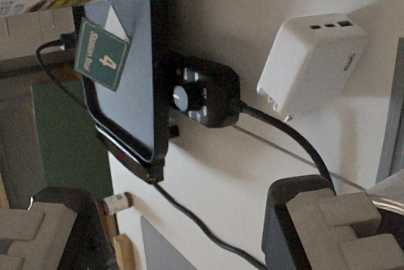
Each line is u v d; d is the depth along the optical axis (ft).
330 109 0.975
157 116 1.349
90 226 0.250
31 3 0.731
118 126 1.763
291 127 1.017
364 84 0.874
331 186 0.262
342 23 0.828
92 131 3.783
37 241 0.228
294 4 0.984
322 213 0.239
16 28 7.102
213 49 1.322
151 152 1.525
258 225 1.355
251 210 1.368
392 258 0.209
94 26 1.437
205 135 1.499
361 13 0.833
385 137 0.846
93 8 1.679
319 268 0.212
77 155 3.841
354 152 0.944
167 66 1.292
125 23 1.442
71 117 3.597
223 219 1.542
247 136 1.286
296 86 0.794
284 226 0.239
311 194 0.252
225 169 1.442
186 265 1.941
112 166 2.539
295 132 1.008
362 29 0.818
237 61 1.233
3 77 8.781
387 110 0.840
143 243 2.401
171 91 1.352
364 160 0.924
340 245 0.219
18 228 0.233
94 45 1.514
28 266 0.214
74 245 0.231
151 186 2.071
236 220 1.465
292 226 0.239
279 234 0.242
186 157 1.669
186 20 1.413
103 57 1.548
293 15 0.997
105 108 1.853
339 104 0.948
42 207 0.249
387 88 0.827
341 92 0.934
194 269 1.874
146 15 1.291
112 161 2.514
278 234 0.244
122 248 2.578
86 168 3.940
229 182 1.441
